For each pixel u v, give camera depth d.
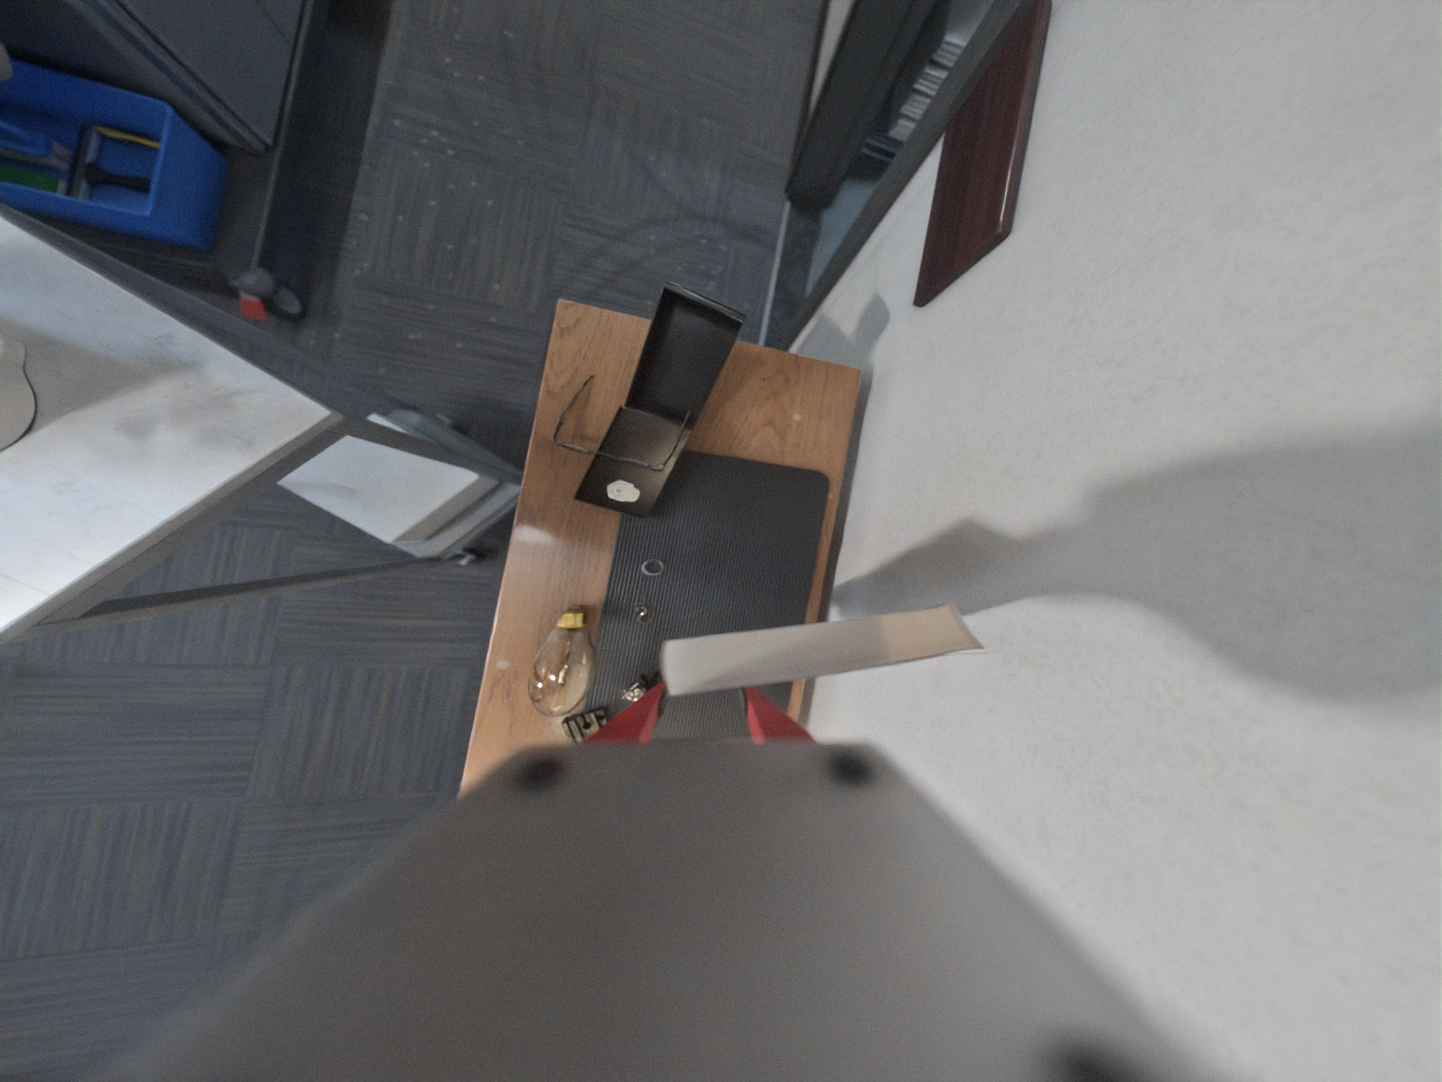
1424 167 0.108
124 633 0.856
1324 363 0.118
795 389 0.377
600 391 0.334
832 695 0.366
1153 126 0.180
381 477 0.697
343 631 0.954
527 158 1.020
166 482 0.292
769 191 1.181
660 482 0.336
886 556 0.323
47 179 0.660
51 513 0.277
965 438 0.260
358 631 0.961
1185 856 0.127
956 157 0.312
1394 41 0.117
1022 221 0.247
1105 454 0.173
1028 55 0.254
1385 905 0.094
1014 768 0.187
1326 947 0.100
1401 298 0.107
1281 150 0.136
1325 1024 0.098
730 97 1.144
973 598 0.229
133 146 0.696
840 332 0.528
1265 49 0.146
